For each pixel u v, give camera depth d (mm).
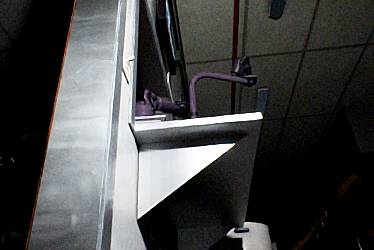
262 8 2853
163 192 894
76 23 867
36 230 582
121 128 801
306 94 3931
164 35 1679
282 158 5357
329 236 7025
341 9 2906
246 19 2936
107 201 617
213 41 3143
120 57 831
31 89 4311
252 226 2013
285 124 4478
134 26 1074
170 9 2803
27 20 3395
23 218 8627
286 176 5997
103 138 670
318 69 3563
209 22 2949
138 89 4428
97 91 737
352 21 3028
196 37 3089
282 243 7542
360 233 6094
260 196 6810
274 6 2752
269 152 5157
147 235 987
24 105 4588
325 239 7277
